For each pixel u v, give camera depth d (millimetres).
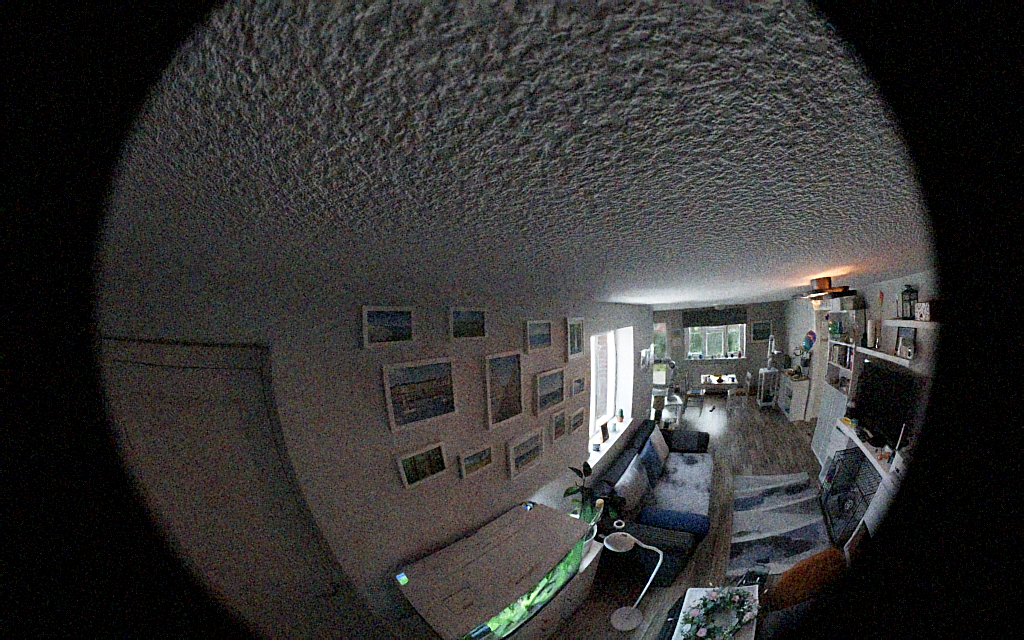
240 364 414
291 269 392
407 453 640
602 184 201
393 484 594
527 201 239
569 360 1364
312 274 463
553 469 1235
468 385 870
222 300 304
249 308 367
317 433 463
